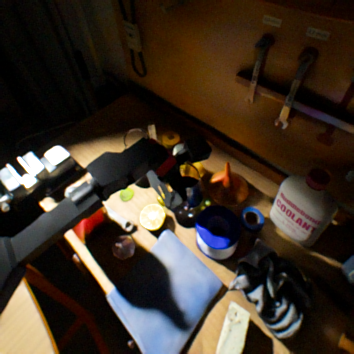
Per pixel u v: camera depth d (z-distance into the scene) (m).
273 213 0.734
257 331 0.611
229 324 0.596
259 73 0.616
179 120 1.022
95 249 0.742
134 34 0.847
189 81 0.847
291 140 0.693
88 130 1.045
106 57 1.197
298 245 0.715
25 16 1.632
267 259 0.654
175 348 0.592
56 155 0.880
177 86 0.909
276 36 0.560
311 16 0.494
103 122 1.069
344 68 0.506
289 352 0.594
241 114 0.765
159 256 0.712
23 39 1.799
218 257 0.691
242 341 0.579
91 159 0.948
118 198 0.838
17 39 1.775
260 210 0.782
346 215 0.710
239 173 0.867
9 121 1.792
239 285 0.636
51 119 2.066
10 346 0.631
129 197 0.832
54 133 1.799
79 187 0.456
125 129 1.034
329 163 0.653
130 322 0.627
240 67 0.671
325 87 0.551
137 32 0.847
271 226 0.750
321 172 0.579
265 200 0.801
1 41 1.675
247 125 0.775
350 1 0.290
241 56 0.650
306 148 0.674
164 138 0.961
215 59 0.714
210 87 0.792
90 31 1.078
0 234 1.705
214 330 0.614
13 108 1.915
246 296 0.627
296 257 0.697
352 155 0.599
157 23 0.798
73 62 1.521
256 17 0.567
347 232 0.732
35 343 0.625
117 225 0.781
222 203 0.798
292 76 0.586
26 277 0.865
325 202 0.589
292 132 0.675
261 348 0.597
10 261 0.401
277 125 0.696
